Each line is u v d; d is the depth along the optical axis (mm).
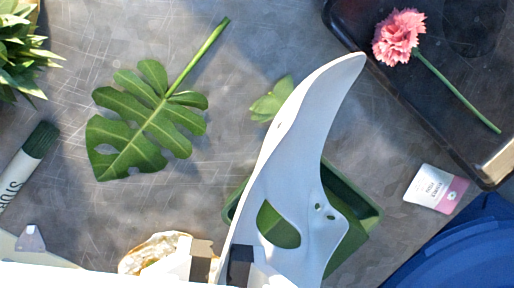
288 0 537
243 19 535
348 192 650
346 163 636
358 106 607
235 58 550
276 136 198
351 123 614
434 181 670
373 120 619
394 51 533
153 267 186
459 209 707
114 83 533
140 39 521
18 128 531
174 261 193
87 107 538
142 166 575
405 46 524
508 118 656
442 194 682
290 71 570
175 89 541
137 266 627
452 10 577
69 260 608
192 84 552
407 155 651
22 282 153
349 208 638
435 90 616
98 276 162
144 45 524
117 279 162
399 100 569
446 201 689
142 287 160
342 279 714
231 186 614
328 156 626
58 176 562
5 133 530
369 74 592
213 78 554
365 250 701
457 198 693
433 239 1002
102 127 543
